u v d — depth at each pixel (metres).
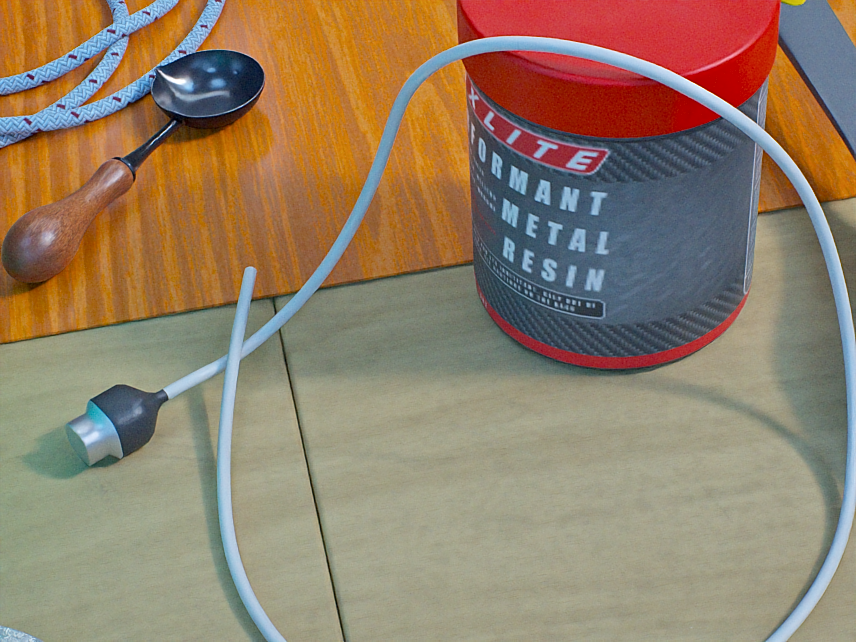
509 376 0.517
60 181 0.585
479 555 0.474
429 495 0.489
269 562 0.476
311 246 0.557
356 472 0.496
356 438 0.504
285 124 0.598
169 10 0.642
